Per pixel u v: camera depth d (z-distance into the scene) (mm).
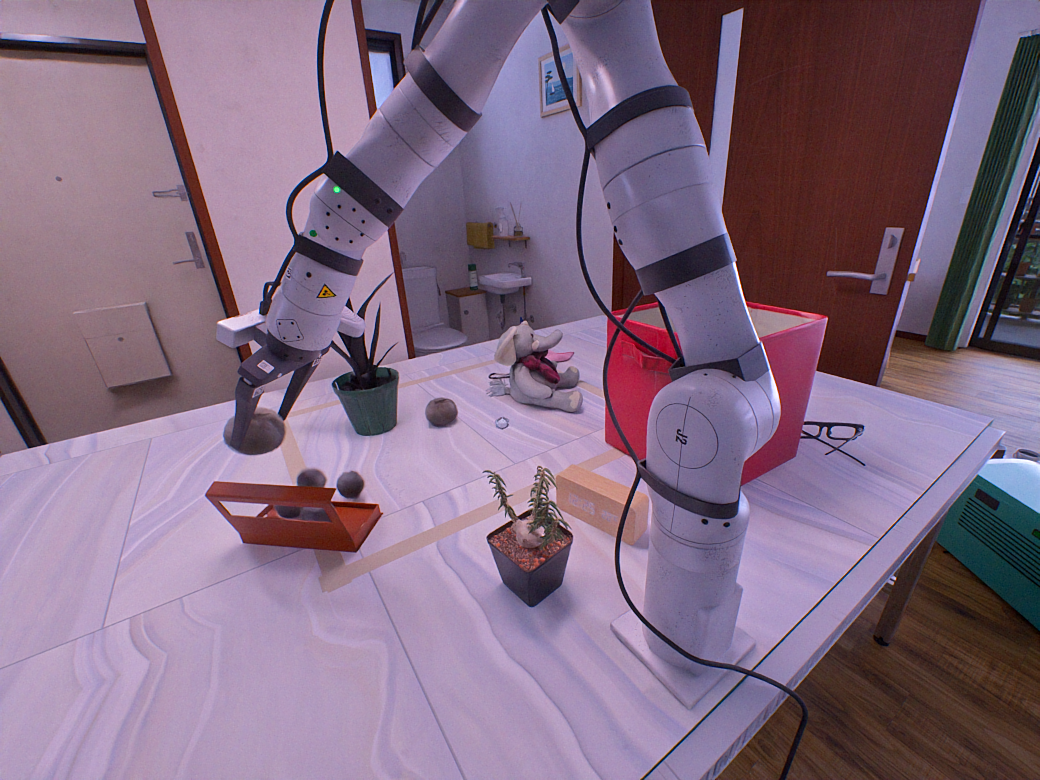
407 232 3061
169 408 2710
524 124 2423
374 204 418
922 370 3116
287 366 529
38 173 2099
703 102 1490
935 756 1003
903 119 1077
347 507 758
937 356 3356
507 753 420
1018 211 3098
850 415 1012
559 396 1089
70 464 957
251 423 605
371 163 402
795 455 856
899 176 1114
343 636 545
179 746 434
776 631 525
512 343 1086
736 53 1374
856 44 1112
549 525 509
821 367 1400
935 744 1025
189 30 1007
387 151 400
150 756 426
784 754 1028
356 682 490
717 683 470
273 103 1138
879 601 1399
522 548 568
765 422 370
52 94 2043
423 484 837
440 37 369
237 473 898
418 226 3090
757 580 596
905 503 724
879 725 1071
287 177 1206
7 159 2028
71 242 2241
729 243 368
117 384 2476
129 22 2028
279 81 1130
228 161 1124
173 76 1017
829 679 1183
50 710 468
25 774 412
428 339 2811
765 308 838
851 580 591
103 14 1974
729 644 493
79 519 777
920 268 3570
